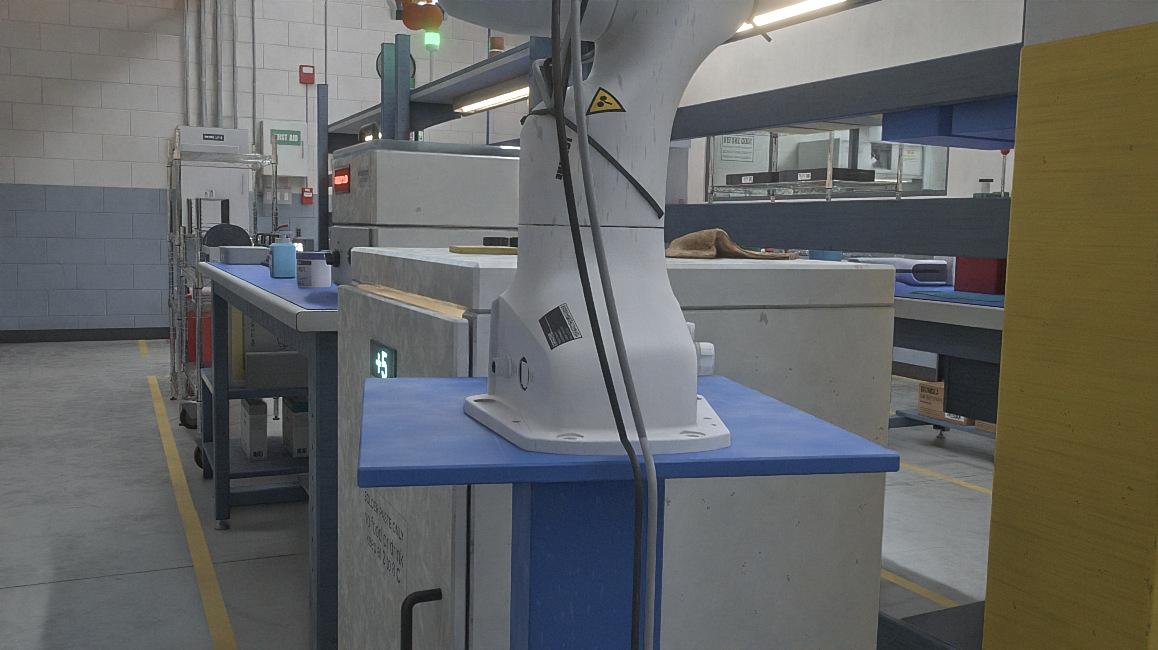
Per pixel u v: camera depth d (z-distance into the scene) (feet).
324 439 5.130
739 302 3.583
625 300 2.214
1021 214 3.646
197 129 26.099
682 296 3.478
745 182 18.066
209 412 12.425
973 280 6.355
